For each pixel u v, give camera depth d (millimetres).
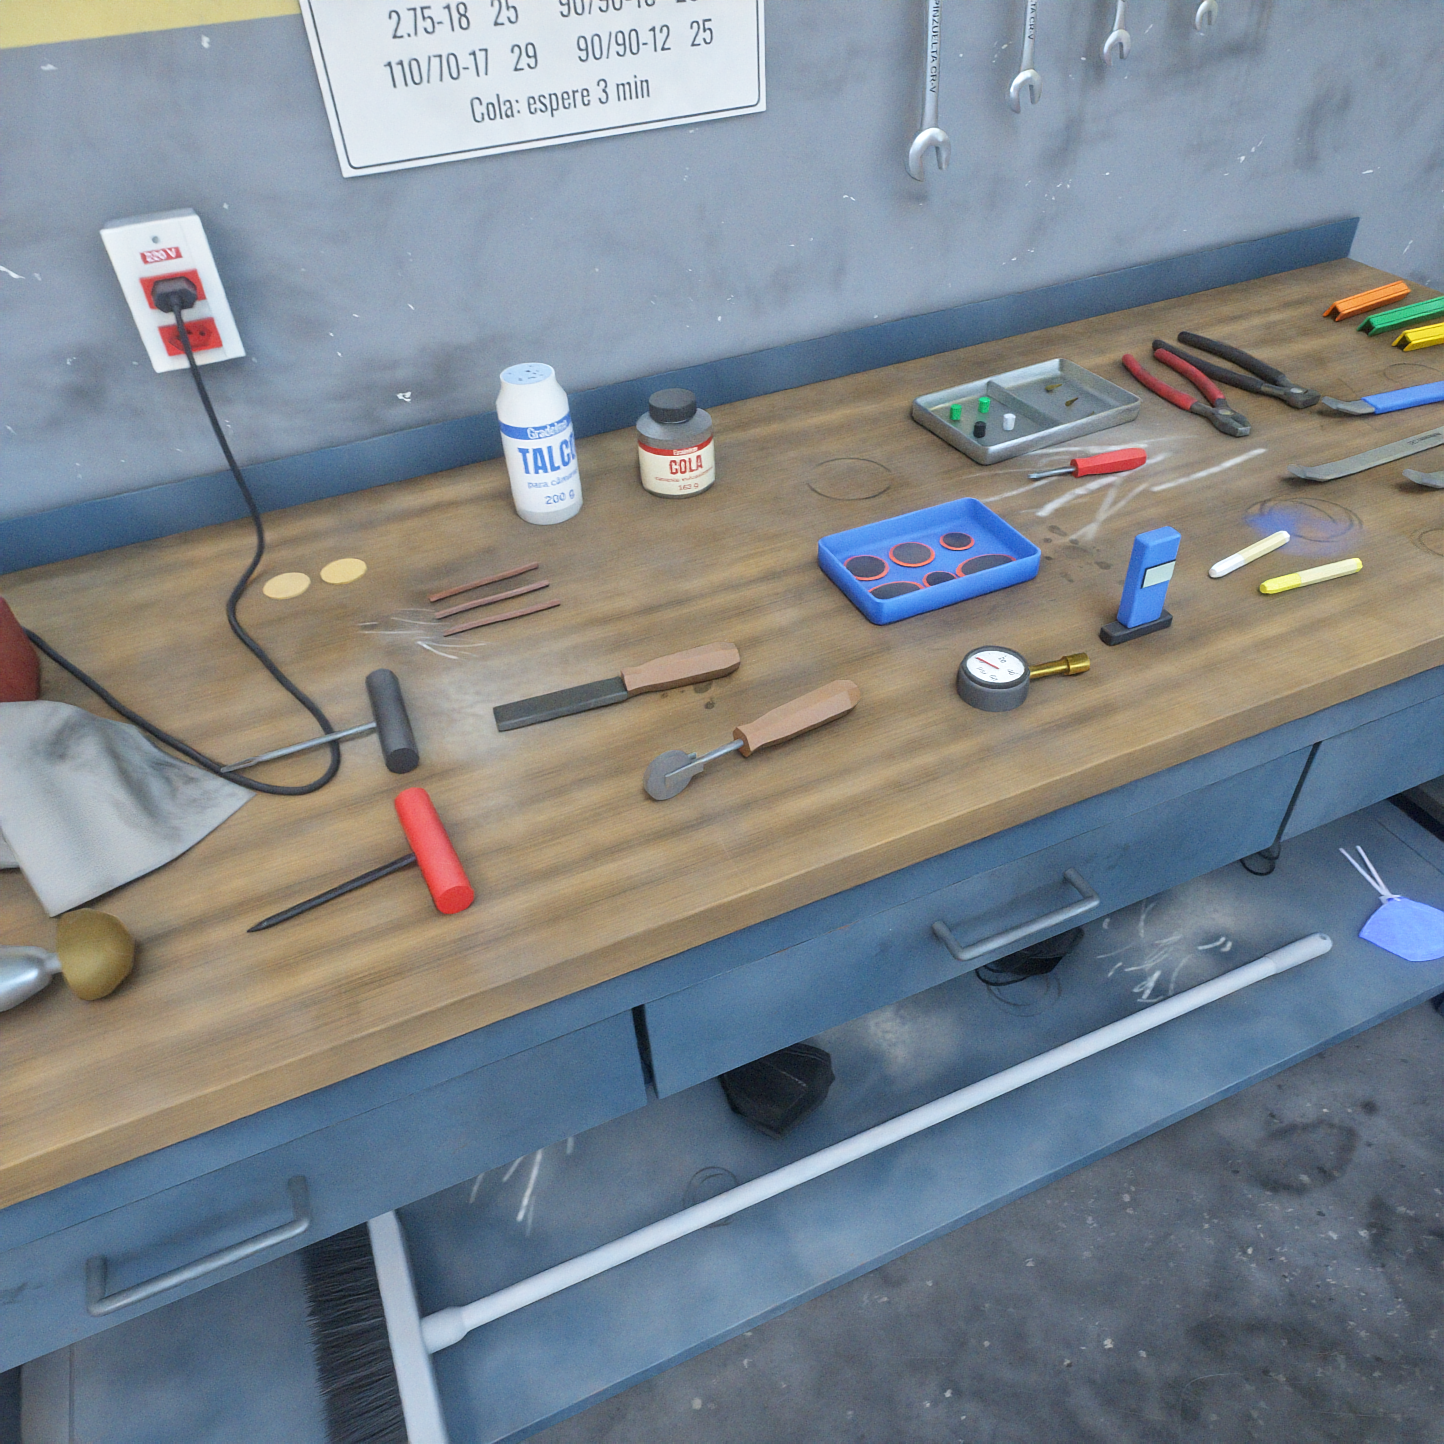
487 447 1143
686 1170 1277
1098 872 889
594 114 1004
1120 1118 1300
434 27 916
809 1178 1235
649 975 726
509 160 1003
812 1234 1215
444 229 1016
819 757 790
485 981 658
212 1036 638
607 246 1084
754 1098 1286
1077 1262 1393
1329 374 1211
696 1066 820
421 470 1130
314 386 1052
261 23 872
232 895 718
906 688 843
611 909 695
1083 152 1234
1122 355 1273
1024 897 866
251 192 938
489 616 940
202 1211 690
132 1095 612
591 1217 1241
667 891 704
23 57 828
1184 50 1209
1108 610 906
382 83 925
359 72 913
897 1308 1362
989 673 819
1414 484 1031
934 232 1218
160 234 894
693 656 846
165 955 684
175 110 883
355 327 1035
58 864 704
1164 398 1184
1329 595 907
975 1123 1303
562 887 710
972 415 1171
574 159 1025
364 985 660
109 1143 605
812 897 731
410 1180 760
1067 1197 1455
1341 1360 1296
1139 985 1436
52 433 986
